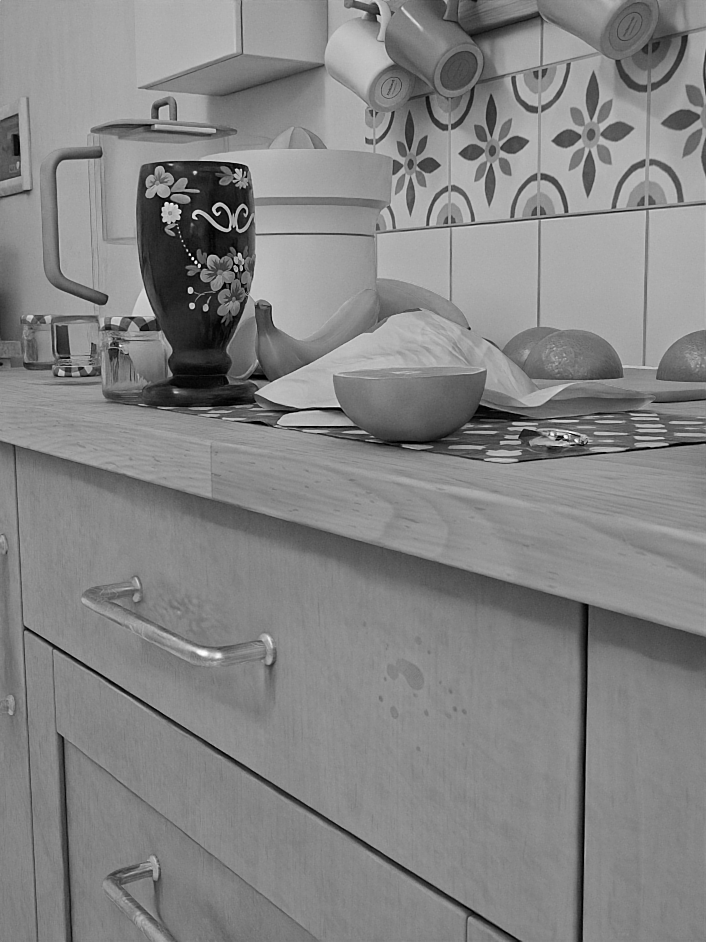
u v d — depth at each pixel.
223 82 1.740
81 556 0.823
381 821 0.543
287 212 1.040
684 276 1.136
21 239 2.659
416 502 0.467
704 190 1.106
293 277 1.050
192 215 0.760
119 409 0.788
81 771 0.876
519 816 0.463
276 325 1.056
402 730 0.523
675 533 0.361
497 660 0.466
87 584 0.818
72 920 0.919
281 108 1.721
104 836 0.848
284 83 1.709
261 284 1.057
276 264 1.051
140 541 0.739
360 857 0.560
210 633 0.670
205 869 0.715
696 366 0.877
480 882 0.487
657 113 1.144
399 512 0.477
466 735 0.486
